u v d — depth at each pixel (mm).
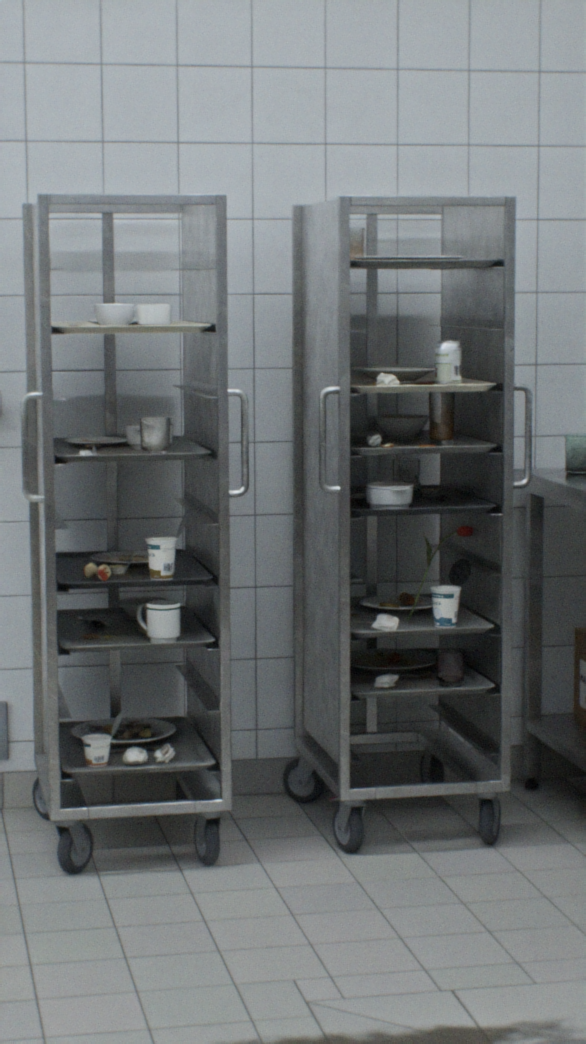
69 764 4684
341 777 4720
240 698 5328
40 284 4406
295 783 5280
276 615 5320
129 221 5112
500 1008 3789
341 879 4603
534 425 5400
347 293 4578
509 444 4701
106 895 4493
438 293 5302
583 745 5084
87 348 5131
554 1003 3814
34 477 5009
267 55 5130
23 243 4935
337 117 5187
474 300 4911
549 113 5300
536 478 5142
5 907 4409
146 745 4872
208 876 4632
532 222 5328
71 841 4610
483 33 5237
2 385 5099
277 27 5127
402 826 5049
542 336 5373
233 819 5130
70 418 5144
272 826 5054
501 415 4715
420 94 5223
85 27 5030
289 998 3842
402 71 5206
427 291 5293
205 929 4253
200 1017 3745
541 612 5343
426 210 5158
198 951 4113
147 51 5068
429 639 5415
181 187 5128
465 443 4919
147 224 5122
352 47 5172
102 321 4629
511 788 5422
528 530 5319
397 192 5246
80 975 3975
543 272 5351
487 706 4900
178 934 4221
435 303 5302
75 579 4657
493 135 5277
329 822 5089
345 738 4710
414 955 4090
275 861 4750
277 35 5129
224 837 4956
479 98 5257
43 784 4791
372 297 5171
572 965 4020
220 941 4175
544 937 4192
